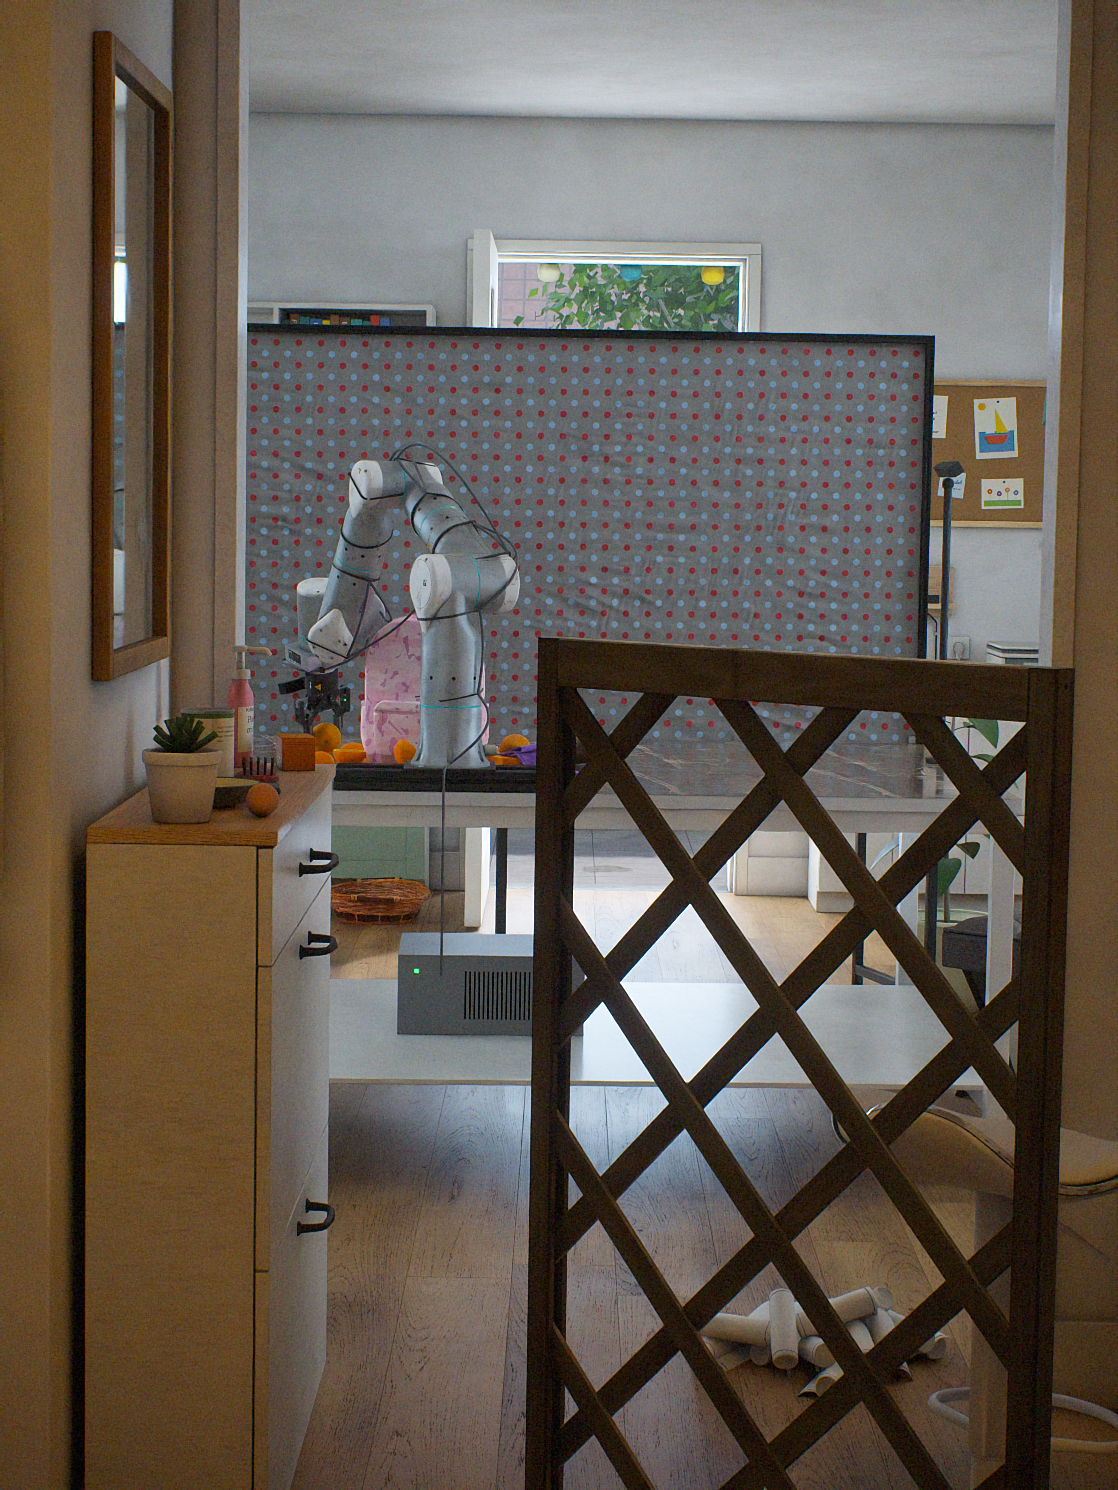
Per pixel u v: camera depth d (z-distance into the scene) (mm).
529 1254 2873
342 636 6191
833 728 2599
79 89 3521
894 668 2532
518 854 11362
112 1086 3562
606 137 10087
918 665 2514
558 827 2822
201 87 4364
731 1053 2700
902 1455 2580
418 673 6216
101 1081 3561
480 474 6961
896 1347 2586
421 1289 5128
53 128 3350
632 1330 4897
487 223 10114
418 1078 5824
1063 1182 3473
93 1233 3577
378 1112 6588
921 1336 2567
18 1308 3453
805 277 10125
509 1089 6866
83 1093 3673
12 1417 3464
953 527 10197
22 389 3360
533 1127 2860
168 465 4184
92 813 3707
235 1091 3561
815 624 7014
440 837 10298
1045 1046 2446
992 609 10221
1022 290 10125
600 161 10094
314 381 6932
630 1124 6505
